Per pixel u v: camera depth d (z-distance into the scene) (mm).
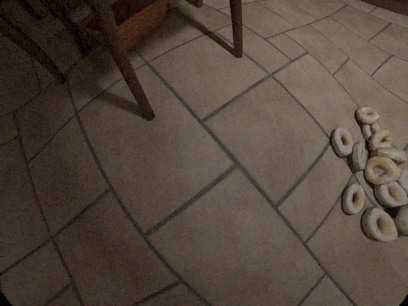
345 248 368
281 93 525
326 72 577
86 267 343
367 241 373
